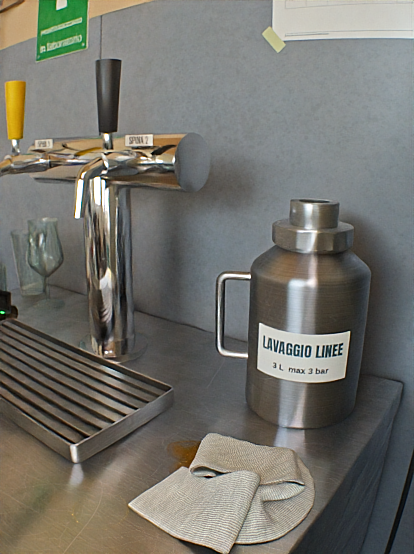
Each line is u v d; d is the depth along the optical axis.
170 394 0.593
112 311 0.726
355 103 0.644
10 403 0.550
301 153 0.710
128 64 0.880
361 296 0.524
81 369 0.645
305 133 0.700
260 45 0.711
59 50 0.990
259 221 0.778
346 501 0.515
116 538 0.371
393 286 0.663
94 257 0.707
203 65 0.781
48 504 0.407
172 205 0.880
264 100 0.728
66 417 0.522
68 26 0.960
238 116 0.762
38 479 0.443
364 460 0.523
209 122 0.797
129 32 0.864
